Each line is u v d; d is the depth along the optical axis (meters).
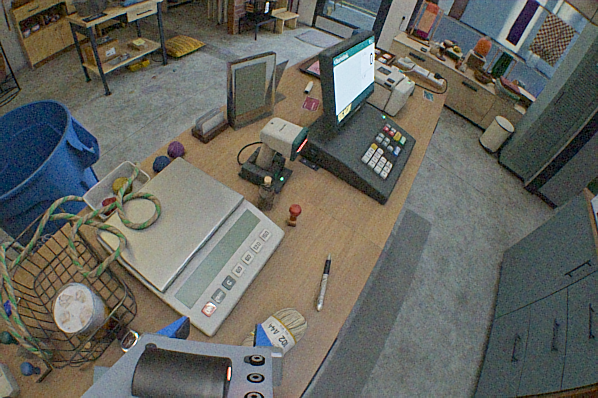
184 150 0.733
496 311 1.453
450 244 1.824
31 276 0.448
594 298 0.752
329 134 0.766
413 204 1.983
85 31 1.679
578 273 0.927
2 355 0.331
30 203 0.761
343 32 3.625
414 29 2.954
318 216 0.680
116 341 0.430
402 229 1.829
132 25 3.170
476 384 1.254
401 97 0.923
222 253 0.518
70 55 2.559
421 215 1.934
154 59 2.626
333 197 0.723
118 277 0.400
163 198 0.533
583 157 1.845
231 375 0.108
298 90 0.997
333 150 0.732
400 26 3.126
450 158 2.423
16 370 0.328
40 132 1.040
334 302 0.559
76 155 0.958
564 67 1.696
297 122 0.880
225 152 0.752
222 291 0.487
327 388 1.187
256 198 0.680
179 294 0.452
